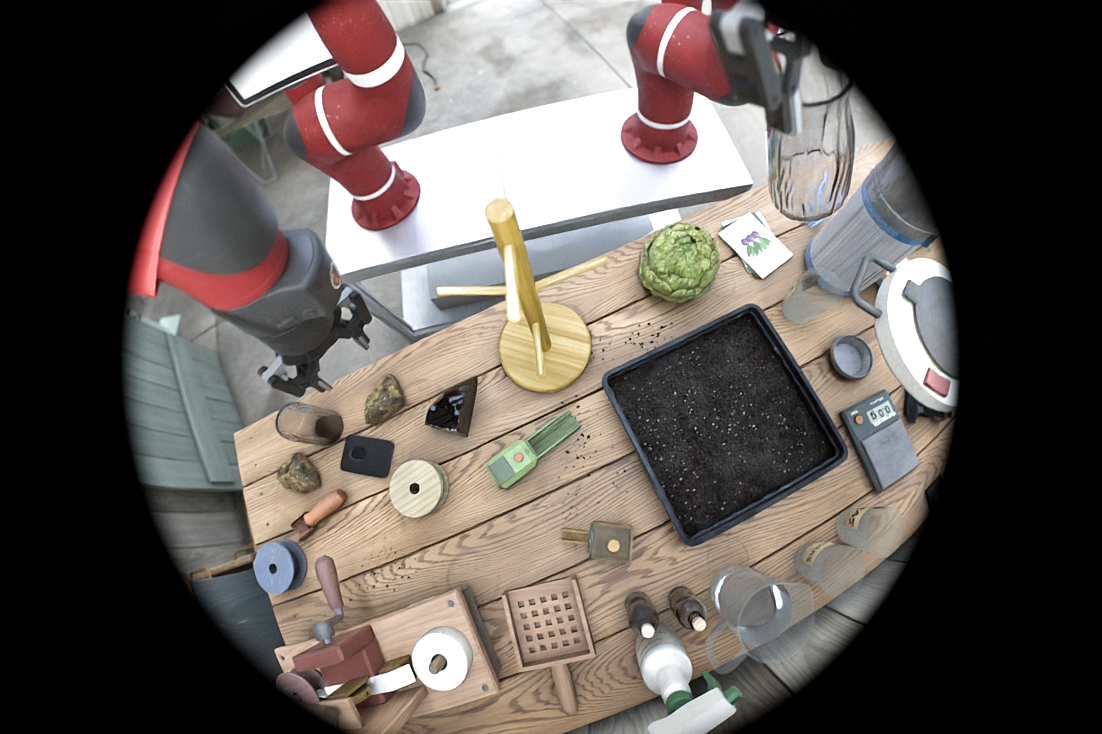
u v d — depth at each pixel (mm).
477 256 1322
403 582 551
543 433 579
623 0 2077
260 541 595
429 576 549
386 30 469
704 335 567
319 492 609
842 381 554
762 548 504
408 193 955
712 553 512
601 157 938
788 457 498
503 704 483
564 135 975
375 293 1630
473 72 1995
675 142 883
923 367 256
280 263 259
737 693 287
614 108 985
